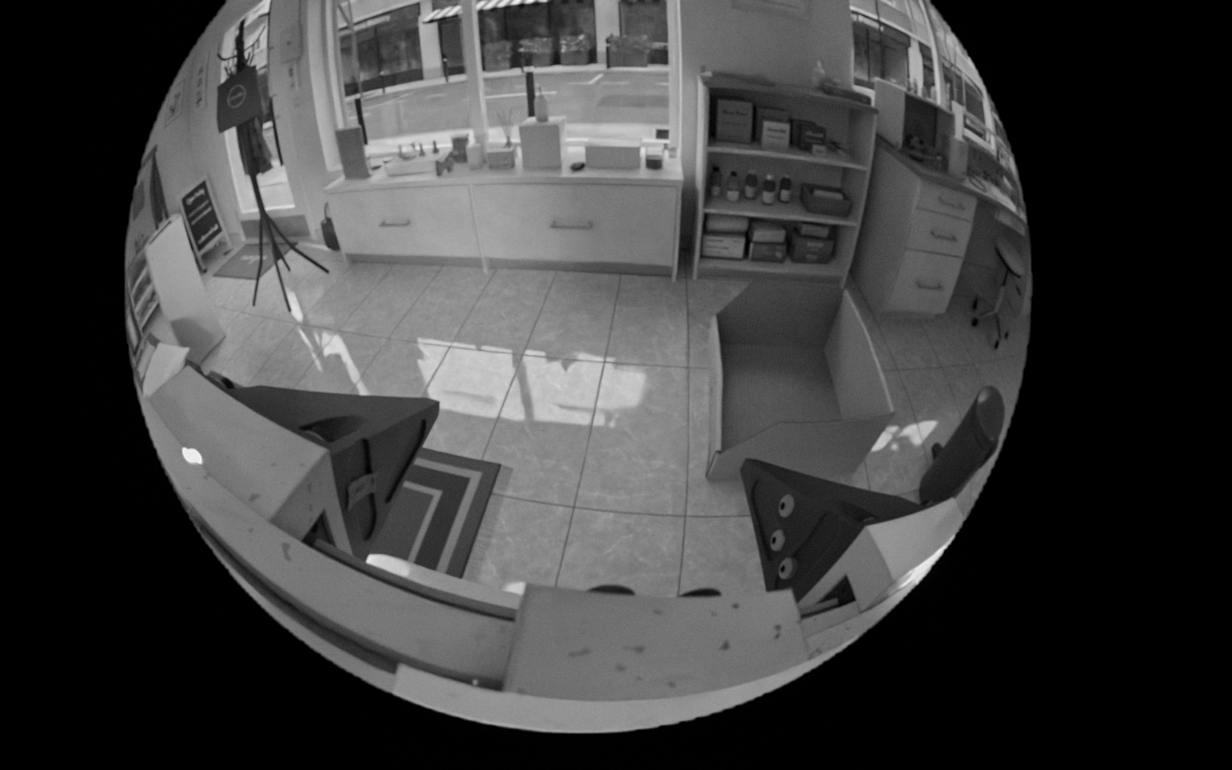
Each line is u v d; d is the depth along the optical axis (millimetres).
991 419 584
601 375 1517
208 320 1616
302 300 2020
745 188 1854
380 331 1778
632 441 1267
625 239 1902
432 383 1511
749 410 1317
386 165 2010
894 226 1462
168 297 1285
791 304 1442
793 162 1839
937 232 1279
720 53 1648
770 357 1514
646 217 1825
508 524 1038
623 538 989
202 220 2453
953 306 1622
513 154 1912
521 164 1965
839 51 1475
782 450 994
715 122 1742
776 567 77
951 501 52
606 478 1160
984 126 1194
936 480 776
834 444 952
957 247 1276
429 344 1697
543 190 1839
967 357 1295
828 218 1697
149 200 1823
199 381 52
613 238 1910
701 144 1687
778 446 986
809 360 1475
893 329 1558
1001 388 1022
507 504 1095
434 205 1973
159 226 2099
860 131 1529
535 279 2061
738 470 1075
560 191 1828
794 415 1270
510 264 2147
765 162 1874
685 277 2008
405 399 109
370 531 73
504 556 951
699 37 1626
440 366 1586
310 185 2427
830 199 1668
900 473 965
